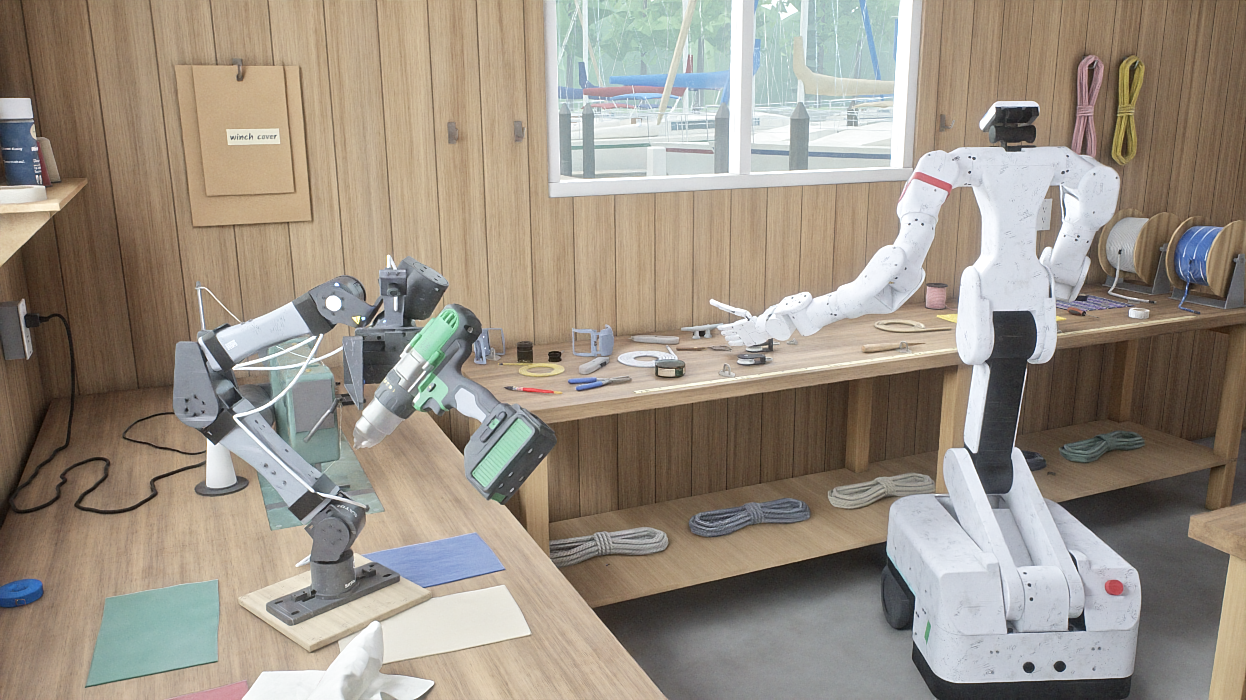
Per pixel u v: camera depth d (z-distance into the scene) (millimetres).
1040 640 2483
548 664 1342
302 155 2698
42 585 1542
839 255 3528
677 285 3284
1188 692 2644
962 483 2767
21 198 1858
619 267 3183
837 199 3473
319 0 2647
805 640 2912
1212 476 3782
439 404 1214
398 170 2830
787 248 3431
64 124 2469
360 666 1214
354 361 1265
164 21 2510
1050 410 4146
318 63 2680
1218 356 4522
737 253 3353
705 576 2836
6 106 2034
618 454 3333
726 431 3493
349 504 1479
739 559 2937
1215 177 4252
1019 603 2472
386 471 2047
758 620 3025
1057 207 3911
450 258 2948
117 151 2529
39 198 1889
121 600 1520
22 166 2067
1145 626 2975
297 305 1369
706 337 3179
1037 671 2503
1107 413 4296
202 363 1382
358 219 2813
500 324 3058
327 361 2865
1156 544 3520
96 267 2567
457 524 1788
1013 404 2721
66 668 1340
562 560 2877
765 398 3531
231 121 2596
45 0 2397
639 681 1301
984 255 2680
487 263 2998
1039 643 2485
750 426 3531
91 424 2360
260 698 1256
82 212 2527
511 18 2868
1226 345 4529
